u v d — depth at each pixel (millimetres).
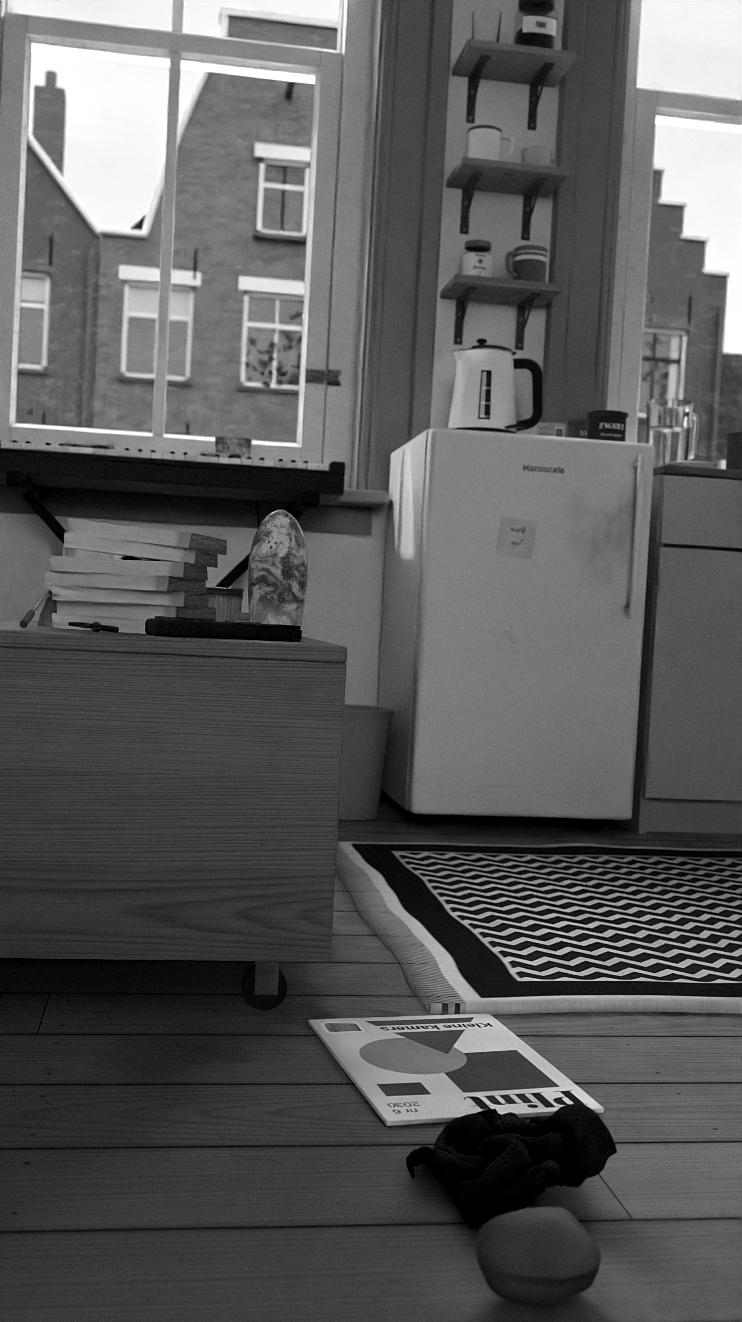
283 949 1399
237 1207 959
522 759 2682
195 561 1507
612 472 2682
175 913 1380
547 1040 1381
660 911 2009
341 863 2227
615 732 2709
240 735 1382
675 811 2853
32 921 1358
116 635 1363
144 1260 874
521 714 2677
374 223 3121
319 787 1397
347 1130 1112
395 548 2984
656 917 1965
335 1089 1206
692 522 2765
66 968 1554
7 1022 1346
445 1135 1051
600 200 3197
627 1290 868
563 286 3176
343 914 1908
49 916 1361
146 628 1453
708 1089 1259
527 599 2668
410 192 3126
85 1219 928
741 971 1675
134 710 1364
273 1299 833
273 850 1393
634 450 2687
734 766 2805
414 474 2791
